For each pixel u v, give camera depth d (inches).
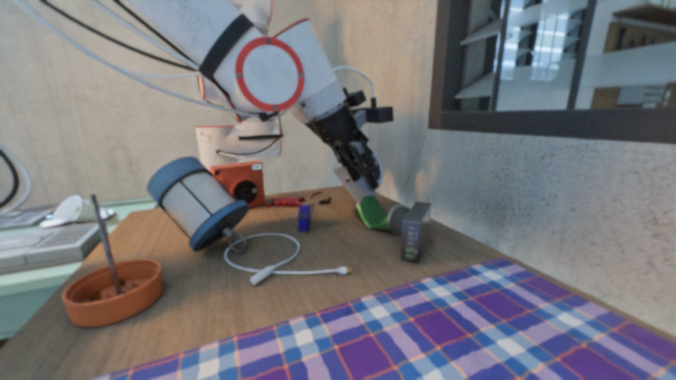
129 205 43.61
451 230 22.53
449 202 24.53
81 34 39.94
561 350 11.04
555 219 16.62
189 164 18.74
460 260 17.98
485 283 15.45
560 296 14.24
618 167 13.66
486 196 20.91
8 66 38.02
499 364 10.48
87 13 39.63
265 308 13.92
